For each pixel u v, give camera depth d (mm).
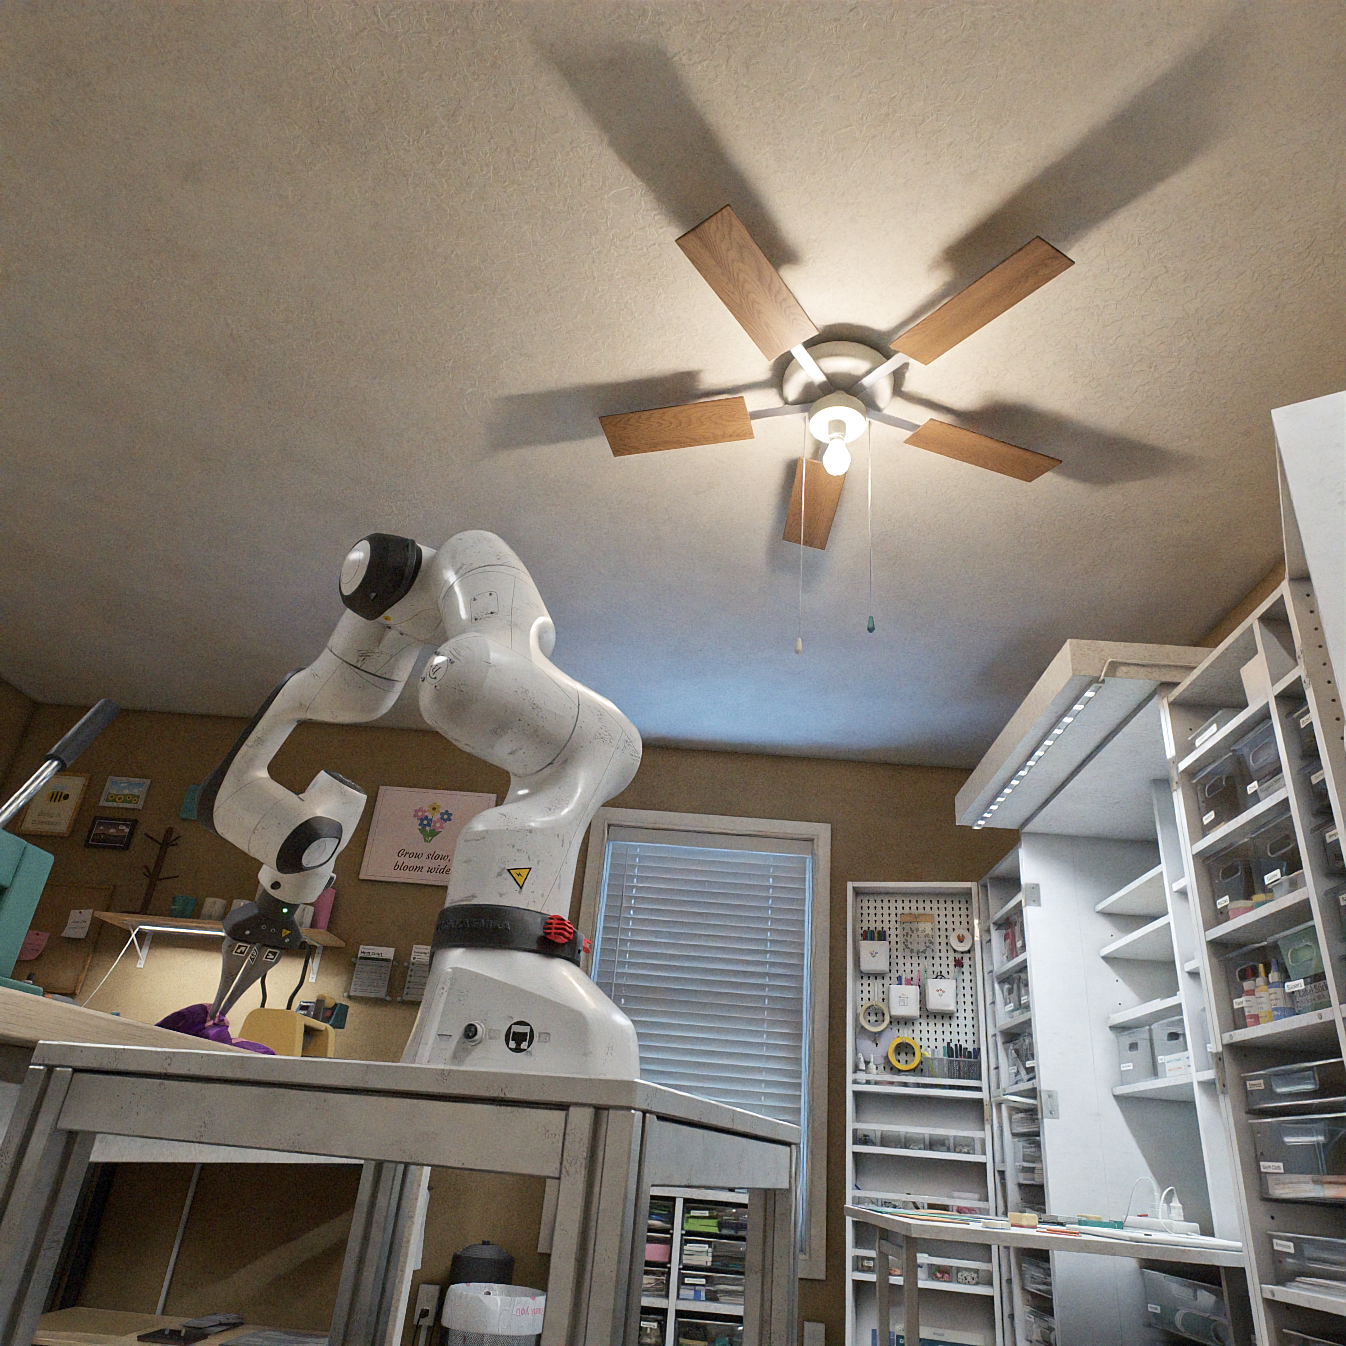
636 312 2101
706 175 1797
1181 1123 2636
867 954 3468
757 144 1734
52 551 3207
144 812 4184
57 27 1649
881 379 2122
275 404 2464
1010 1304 2868
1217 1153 2155
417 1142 571
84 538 3118
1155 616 3014
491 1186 3529
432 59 1646
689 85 1650
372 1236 973
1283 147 1662
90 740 943
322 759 4283
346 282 2092
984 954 3319
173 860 4087
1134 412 2246
